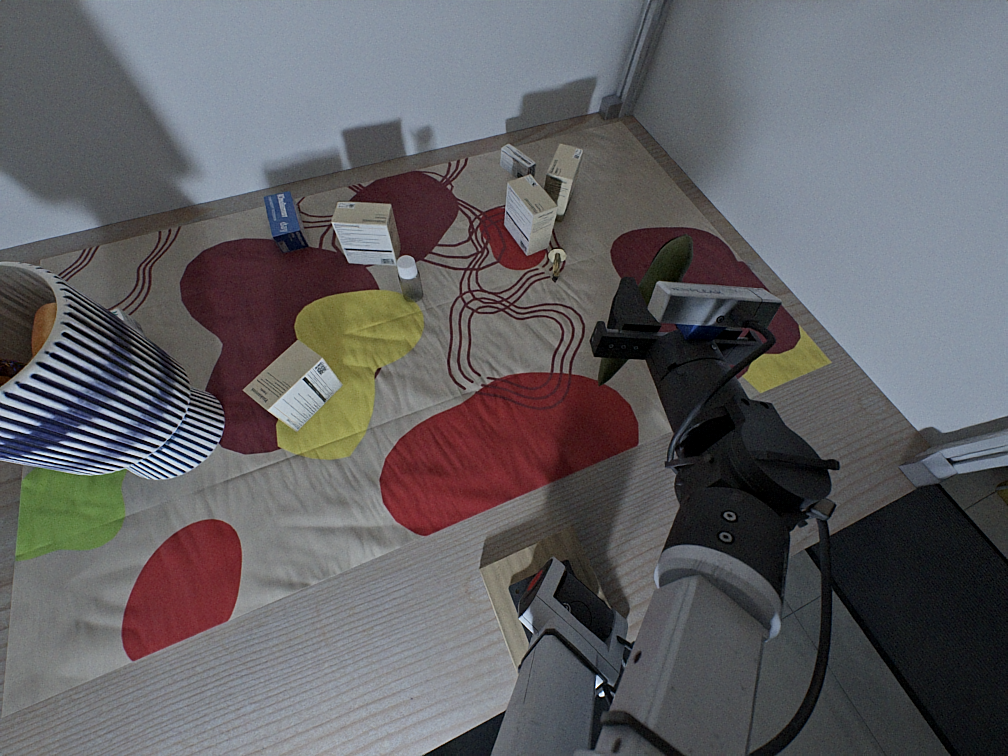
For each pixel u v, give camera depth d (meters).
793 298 0.745
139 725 0.447
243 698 0.461
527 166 0.815
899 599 1.345
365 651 0.484
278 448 0.588
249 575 0.515
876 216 0.592
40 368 0.334
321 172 0.841
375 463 0.583
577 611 0.369
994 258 0.495
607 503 0.570
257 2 0.586
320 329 0.680
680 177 0.883
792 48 0.620
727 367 0.297
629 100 0.949
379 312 0.699
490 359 0.665
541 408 0.630
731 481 0.234
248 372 0.640
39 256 0.728
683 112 0.841
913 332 0.597
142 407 0.435
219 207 0.797
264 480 0.568
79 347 0.361
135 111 0.638
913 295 0.582
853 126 0.581
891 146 0.550
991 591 1.365
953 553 1.415
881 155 0.563
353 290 0.718
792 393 0.658
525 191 0.701
